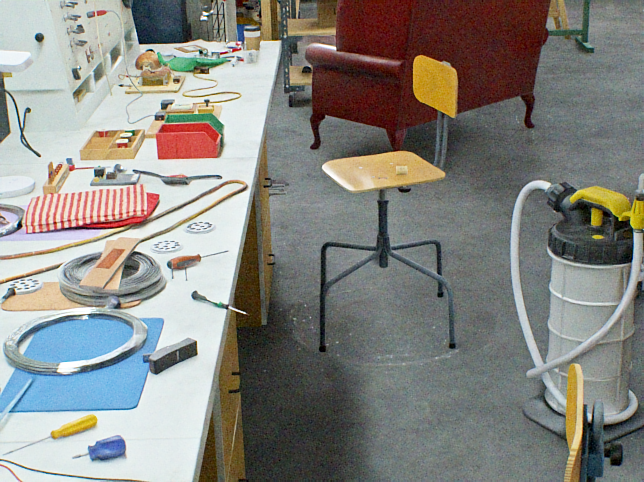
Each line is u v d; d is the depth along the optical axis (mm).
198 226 2655
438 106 4099
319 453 3457
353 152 6474
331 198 5720
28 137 3472
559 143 6522
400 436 3536
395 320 4337
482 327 4256
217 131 3293
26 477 1678
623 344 3440
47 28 3400
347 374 3935
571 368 1976
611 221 3305
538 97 7556
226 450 2736
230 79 4143
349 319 4358
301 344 4166
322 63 6271
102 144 3279
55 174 2997
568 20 10192
